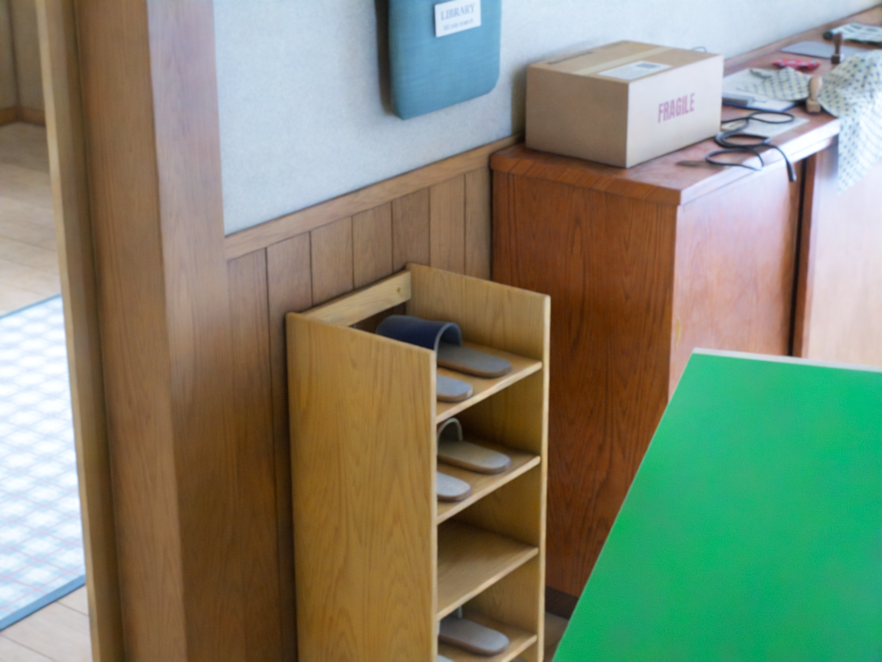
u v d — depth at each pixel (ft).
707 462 7.932
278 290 9.431
